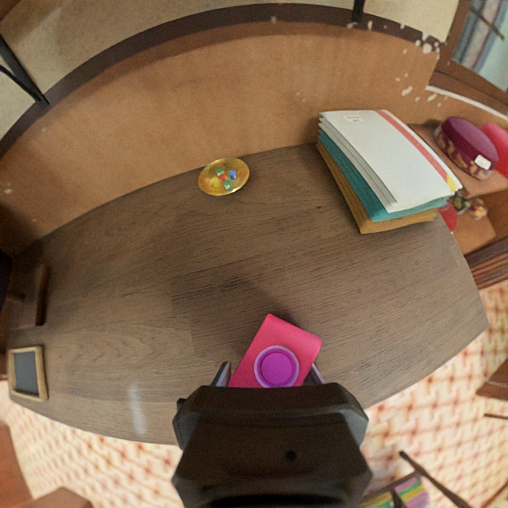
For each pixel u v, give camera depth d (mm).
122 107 197
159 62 160
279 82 229
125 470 633
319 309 225
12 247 314
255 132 311
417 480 360
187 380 202
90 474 561
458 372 716
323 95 258
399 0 81
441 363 170
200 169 349
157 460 695
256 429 67
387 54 177
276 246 265
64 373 204
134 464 665
